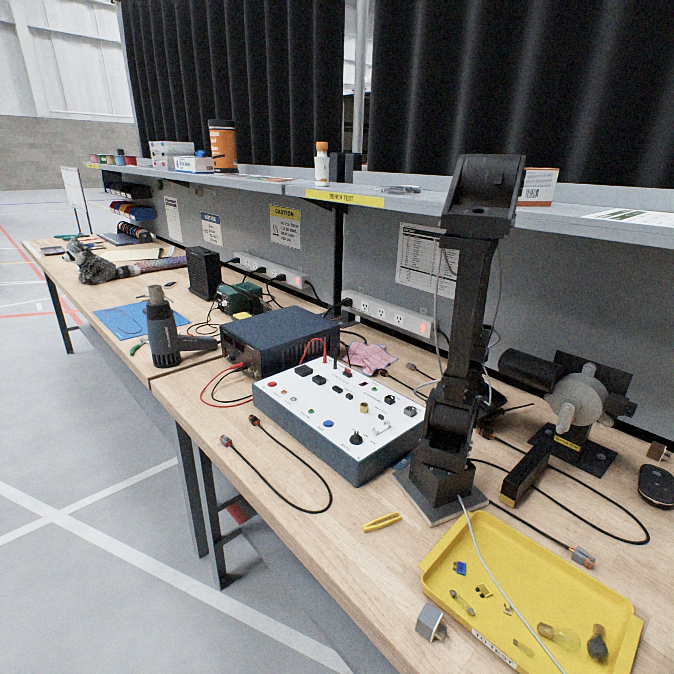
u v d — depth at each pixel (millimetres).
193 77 2255
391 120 1370
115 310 1594
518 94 1071
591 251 866
